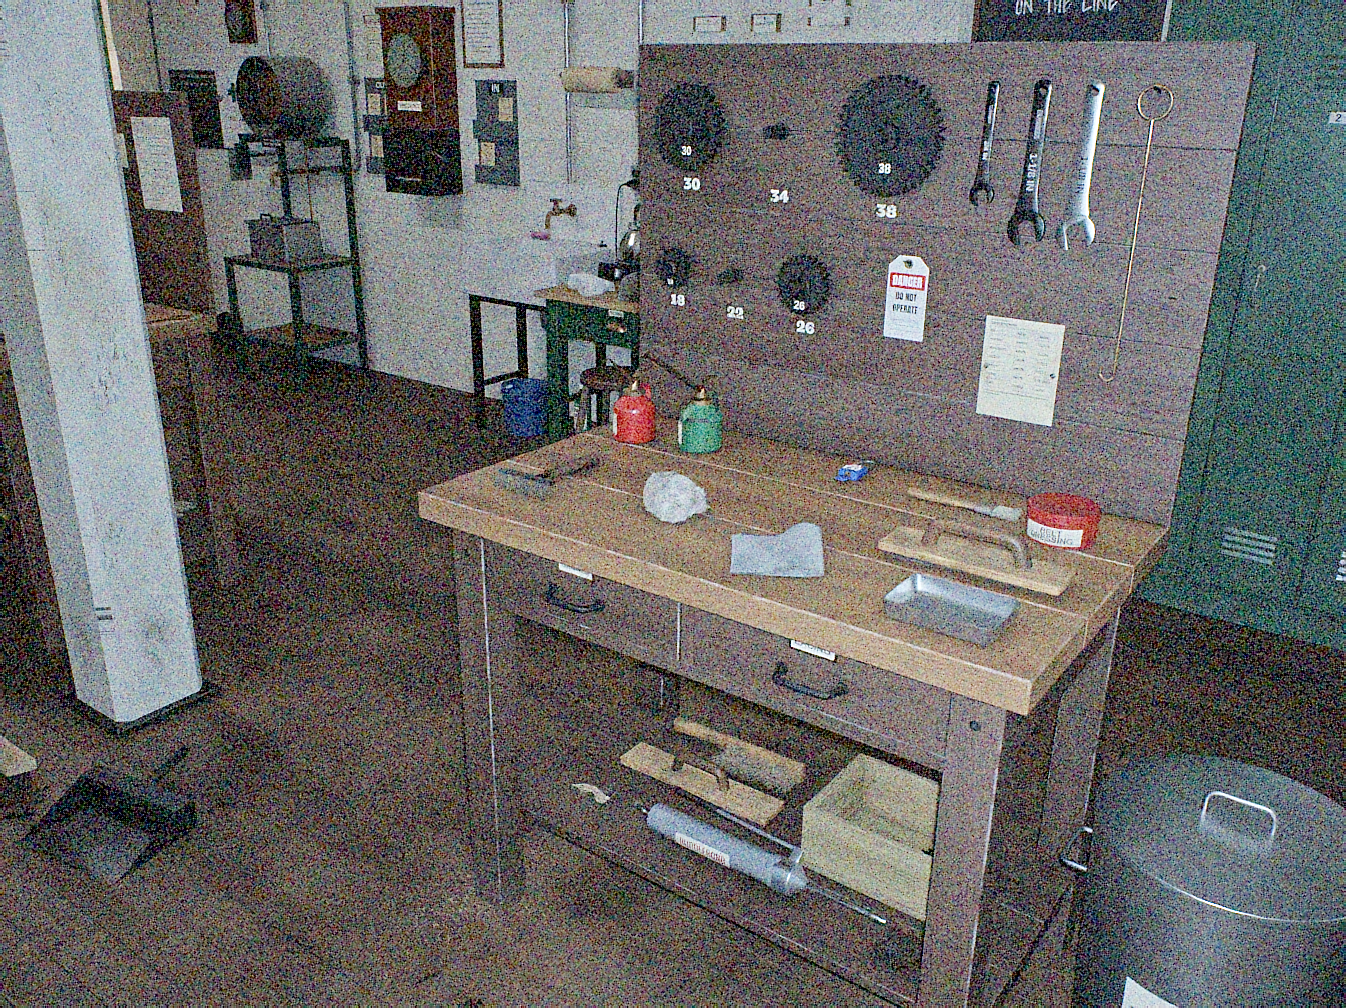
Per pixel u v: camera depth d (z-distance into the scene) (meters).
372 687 3.091
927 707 1.545
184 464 4.793
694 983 2.103
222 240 6.809
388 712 2.971
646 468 2.121
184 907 2.277
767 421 2.284
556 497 1.972
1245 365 3.268
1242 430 3.322
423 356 6.036
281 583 3.704
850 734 1.641
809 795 2.315
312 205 6.224
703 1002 2.060
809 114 2.041
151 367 2.729
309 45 5.875
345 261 5.980
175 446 5.017
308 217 6.273
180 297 3.432
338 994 2.068
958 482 2.067
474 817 2.239
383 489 4.536
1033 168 1.812
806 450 2.232
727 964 2.148
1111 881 1.608
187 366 3.402
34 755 2.769
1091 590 1.641
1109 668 1.937
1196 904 1.485
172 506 2.851
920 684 1.541
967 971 1.625
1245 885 1.494
